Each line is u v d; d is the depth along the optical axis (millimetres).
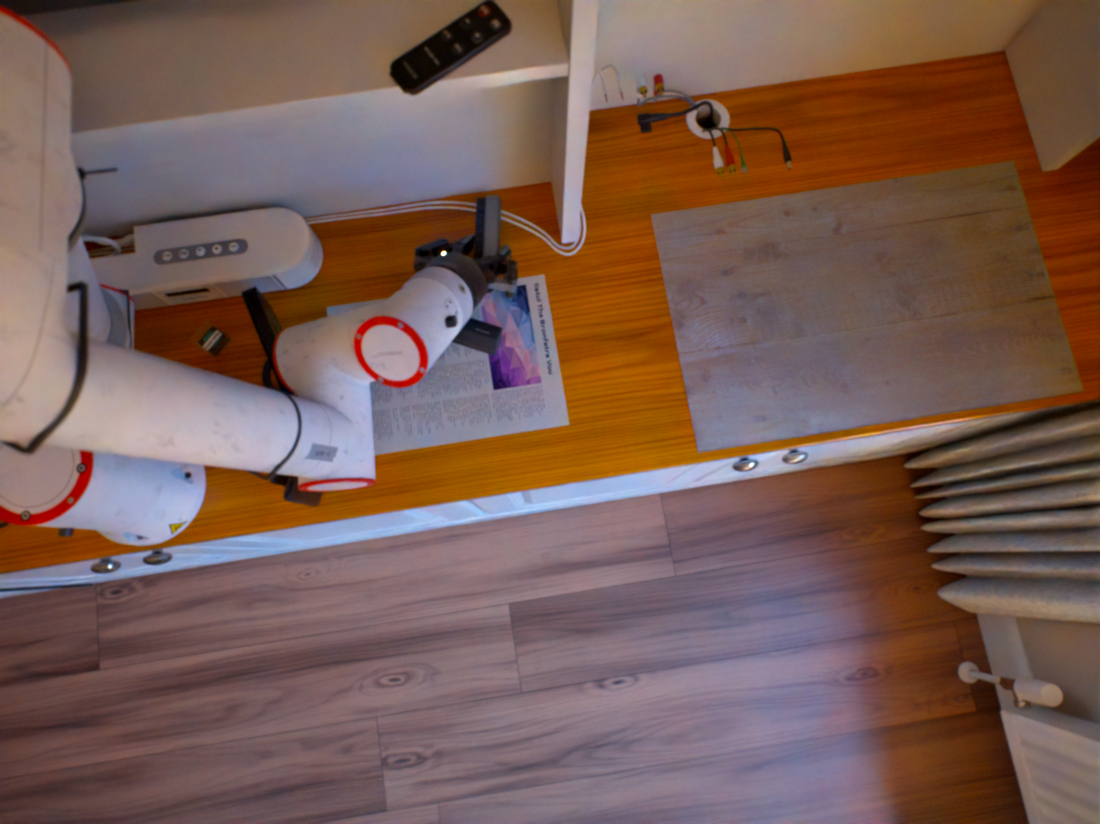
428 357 723
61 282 437
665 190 1016
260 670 1607
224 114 632
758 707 1590
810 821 1547
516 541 1659
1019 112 1037
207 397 557
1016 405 957
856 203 1010
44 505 724
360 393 776
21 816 1552
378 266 995
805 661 1608
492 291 900
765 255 996
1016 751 1415
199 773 1567
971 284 988
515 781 1563
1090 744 1216
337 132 833
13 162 410
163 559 988
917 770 1566
